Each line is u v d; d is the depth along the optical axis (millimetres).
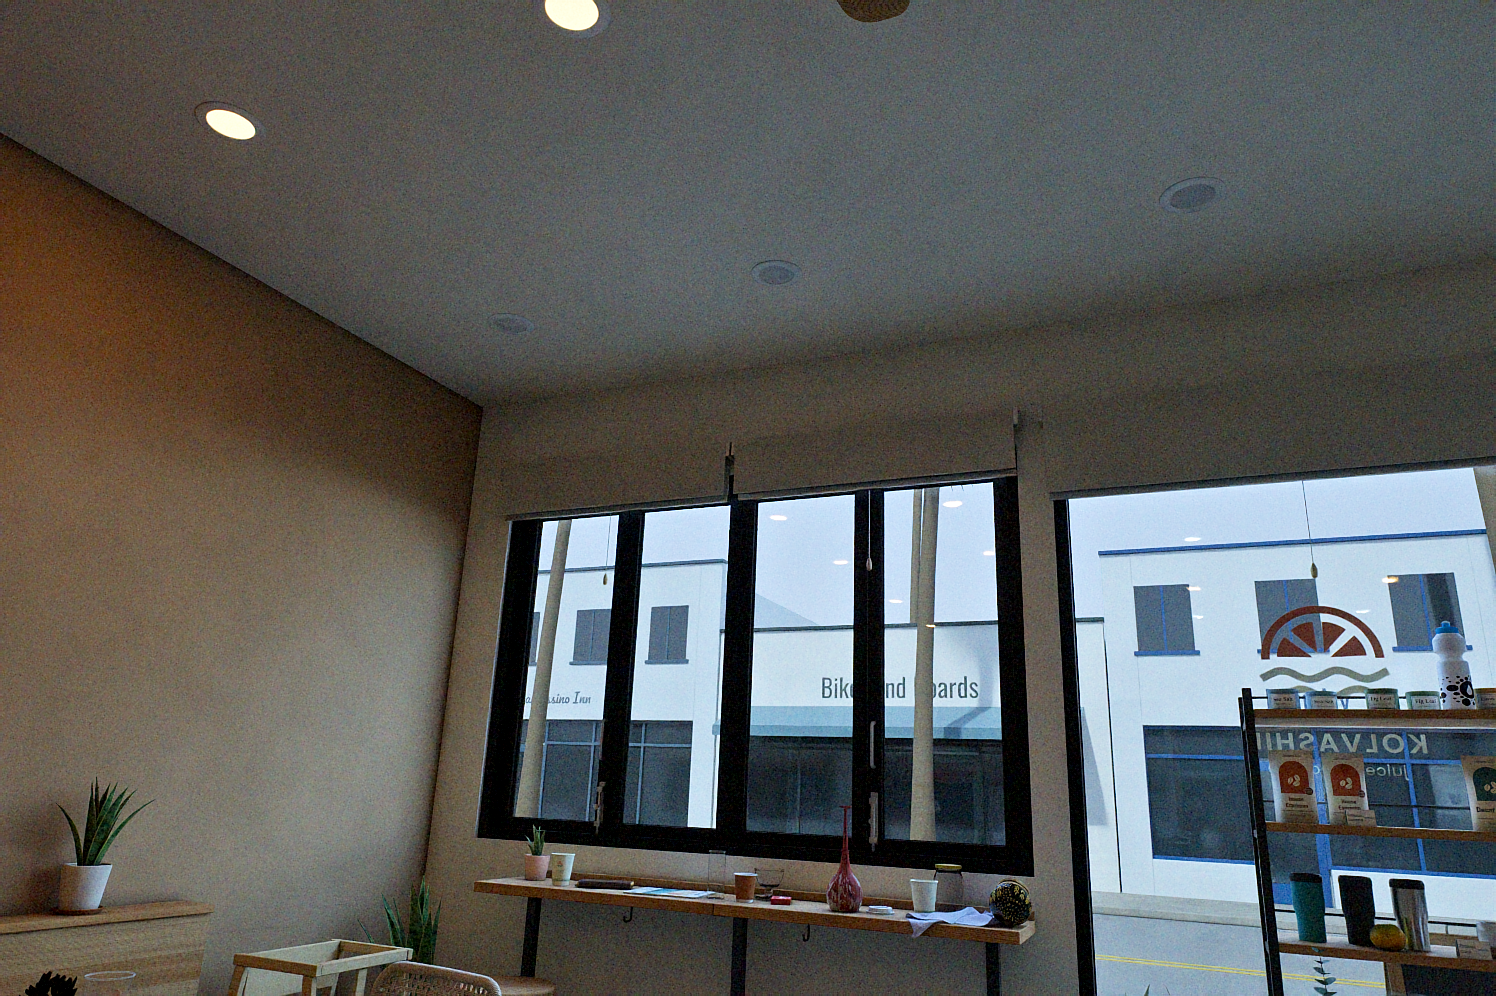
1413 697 2762
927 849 3436
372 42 2438
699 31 2358
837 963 3381
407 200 3096
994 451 3589
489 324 3899
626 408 4423
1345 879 2680
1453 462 3021
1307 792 2719
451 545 4492
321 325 3892
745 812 3763
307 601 3721
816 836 3608
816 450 3890
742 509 4128
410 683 4184
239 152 2892
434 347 4139
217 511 3399
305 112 2705
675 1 2271
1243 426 3260
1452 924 2695
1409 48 2318
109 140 2862
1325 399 3181
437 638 4358
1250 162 2747
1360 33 2280
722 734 3873
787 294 3578
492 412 4750
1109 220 3045
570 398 4574
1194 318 3495
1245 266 3269
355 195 3082
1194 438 3314
